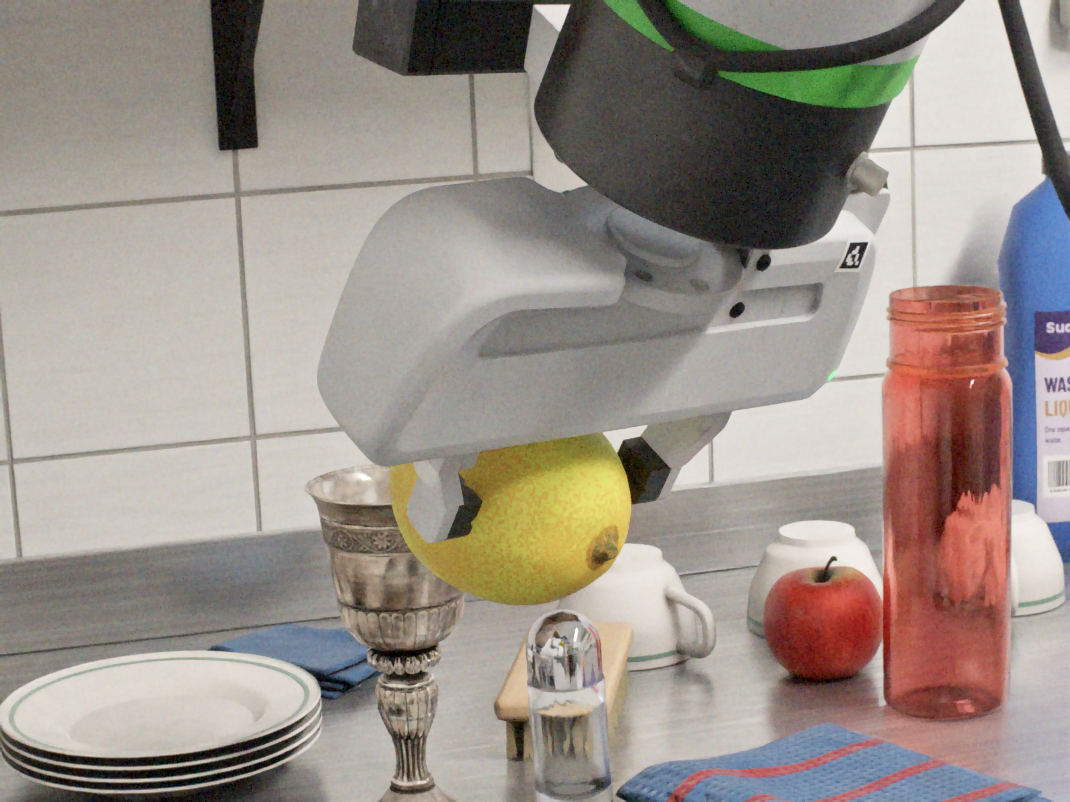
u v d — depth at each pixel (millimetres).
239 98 1335
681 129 629
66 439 1371
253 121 1363
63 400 1367
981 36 1499
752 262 711
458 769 1148
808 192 647
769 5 603
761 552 1506
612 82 636
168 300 1375
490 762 1157
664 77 624
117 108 1345
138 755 1076
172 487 1396
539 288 644
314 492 1020
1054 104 1523
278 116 1374
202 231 1373
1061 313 1442
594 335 693
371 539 988
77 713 1178
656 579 1306
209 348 1387
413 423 663
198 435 1395
